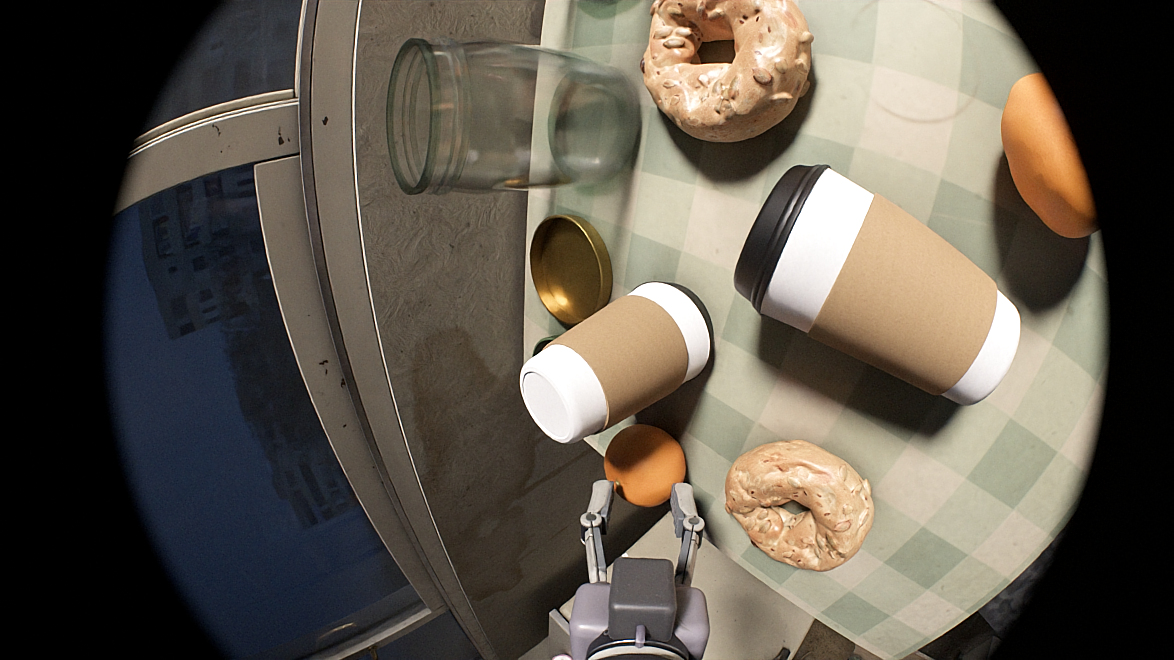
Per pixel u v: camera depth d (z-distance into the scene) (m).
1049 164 0.051
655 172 0.215
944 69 0.091
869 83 0.118
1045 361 0.088
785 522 0.201
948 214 0.113
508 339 0.385
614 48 0.204
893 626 0.161
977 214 0.103
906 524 0.153
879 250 0.098
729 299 0.205
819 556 0.167
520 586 0.703
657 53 0.161
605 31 0.203
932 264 0.091
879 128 0.123
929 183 0.115
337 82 0.176
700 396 0.239
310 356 0.250
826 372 0.174
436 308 0.306
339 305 0.248
